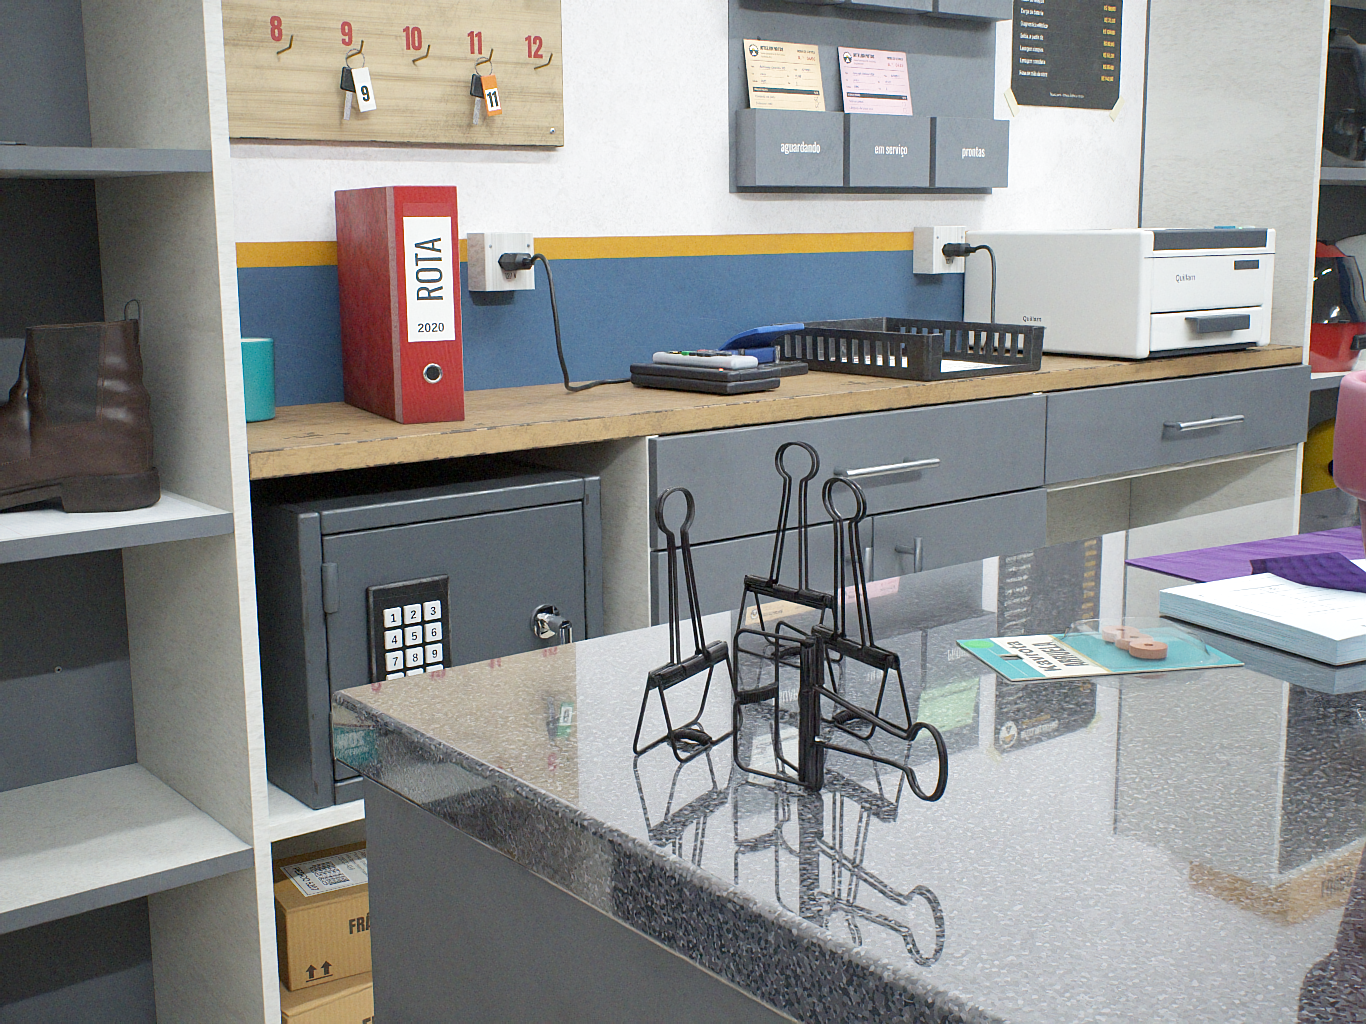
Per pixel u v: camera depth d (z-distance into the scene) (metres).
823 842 0.463
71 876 1.563
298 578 1.640
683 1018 0.472
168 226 1.613
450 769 0.548
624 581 1.940
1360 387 0.497
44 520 1.535
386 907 0.625
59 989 1.871
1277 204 2.728
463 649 1.768
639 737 0.559
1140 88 2.906
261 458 1.576
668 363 2.118
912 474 2.134
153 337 1.684
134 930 1.919
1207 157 2.824
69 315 1.775
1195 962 0.386
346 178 1.967
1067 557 0.849
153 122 1.612
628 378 2.193
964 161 2.577
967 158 2.581
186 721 1.743
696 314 2.337
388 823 0.614
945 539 2.193
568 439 1.802
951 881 0.435
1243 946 0.395
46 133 1.734
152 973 1.941
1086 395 2.342
